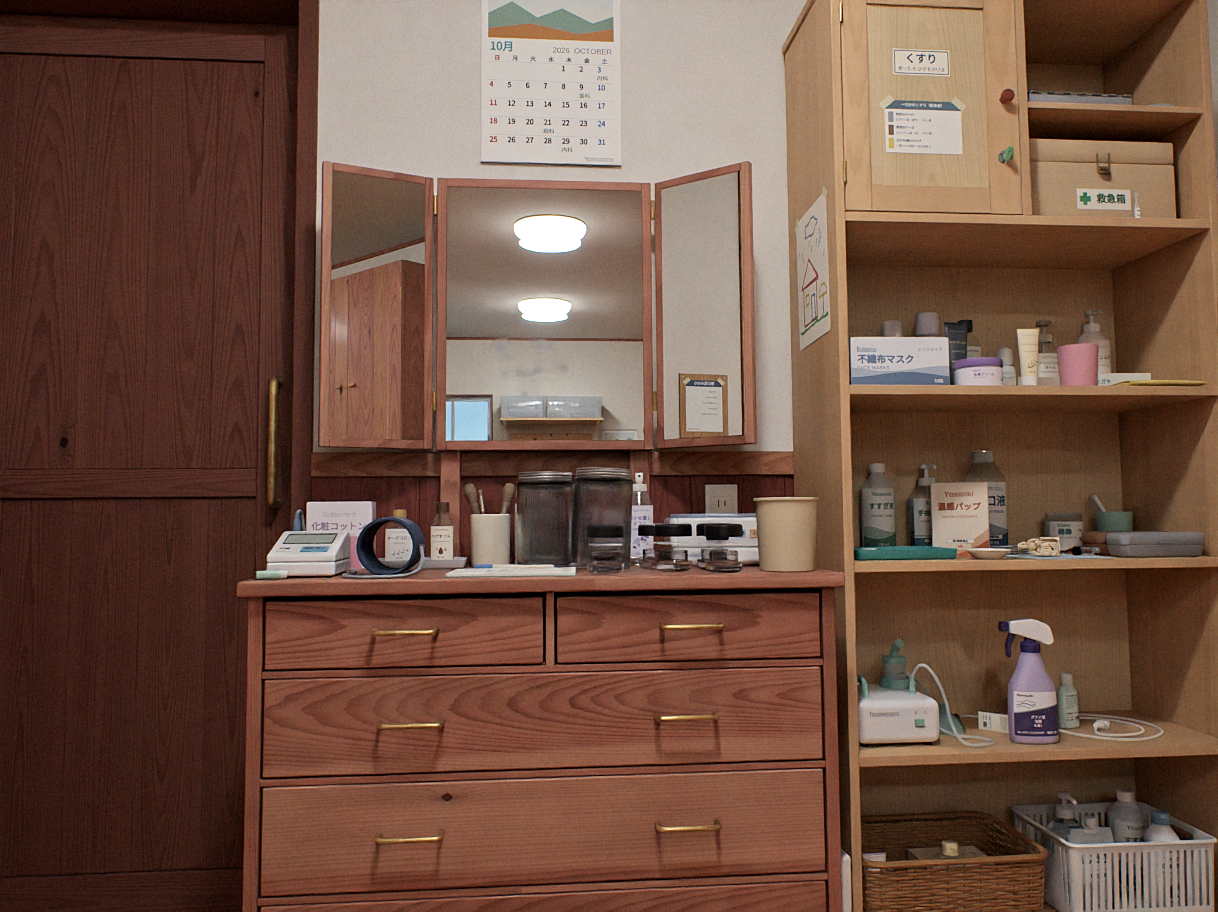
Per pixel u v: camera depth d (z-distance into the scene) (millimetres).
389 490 1953
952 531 1881
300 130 1985
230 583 2019
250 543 2029
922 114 1778
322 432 1808
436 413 1913
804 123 1938
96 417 2017
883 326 1994
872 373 1754
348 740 1502
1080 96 1826
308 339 1956
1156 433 1968
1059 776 2025
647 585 1542
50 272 2030
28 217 2034
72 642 1981
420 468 1952
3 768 1951
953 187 1768
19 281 2023
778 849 1553
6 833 1943
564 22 2057
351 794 1496
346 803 1495
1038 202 1839
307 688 1501
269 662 1499
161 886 1955
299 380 1948
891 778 1991
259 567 2018
